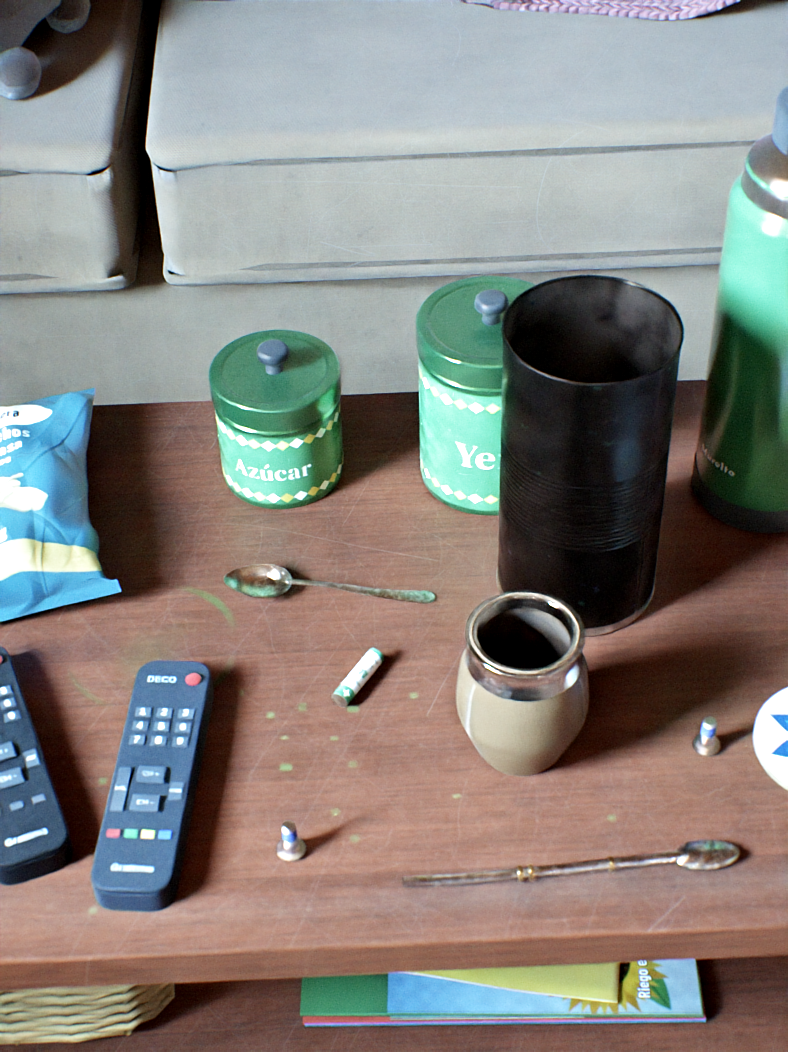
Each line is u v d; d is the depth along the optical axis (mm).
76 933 927
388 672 1055
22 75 1475
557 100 1479
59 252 1509
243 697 1044
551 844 961
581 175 1472
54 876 954
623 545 1025
